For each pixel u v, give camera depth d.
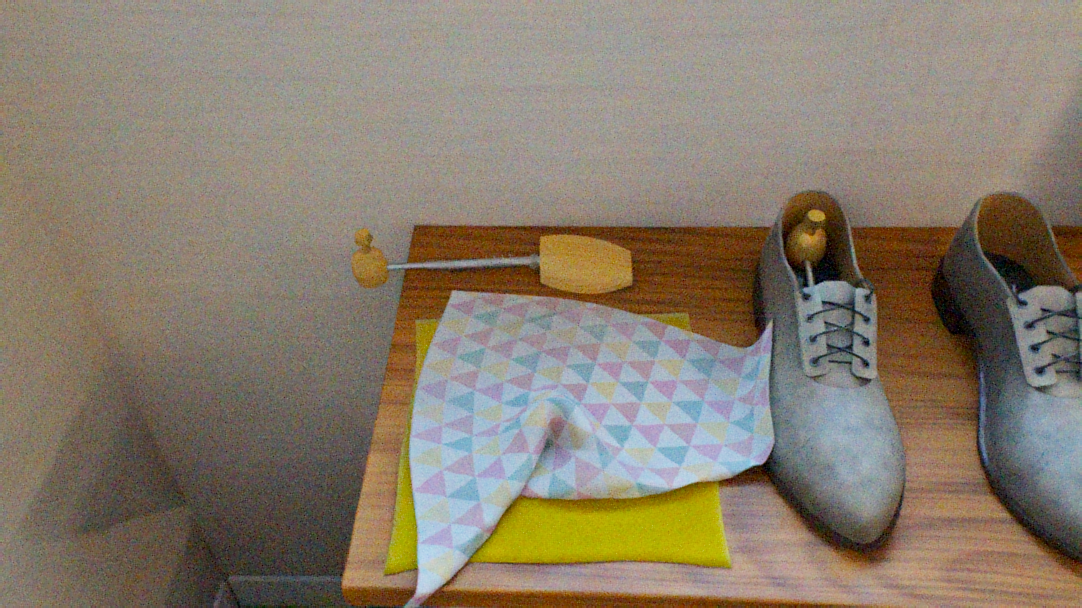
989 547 0.684
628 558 0.681
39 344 0.981
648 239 0.926
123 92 0.863
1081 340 0.708
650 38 0.799
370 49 0.818
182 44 0.825
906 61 0.806
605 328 0.839
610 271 0.868
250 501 1.336
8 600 0.946
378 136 0.882
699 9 0.779
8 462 0.936
